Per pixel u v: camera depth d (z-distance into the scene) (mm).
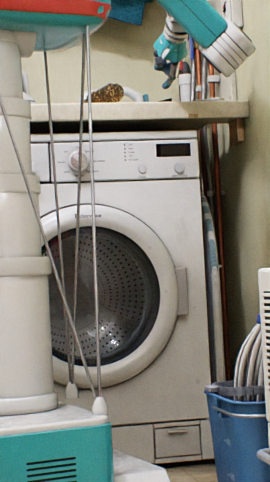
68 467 1606
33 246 1782
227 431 1708
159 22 3077
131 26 3059
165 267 2360
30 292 1755
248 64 2434
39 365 1760
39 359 1761
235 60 1983
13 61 1799
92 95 2427
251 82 2416
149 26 3070
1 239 1750
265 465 1634
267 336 1519
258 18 2340
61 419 1641
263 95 2329
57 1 1751
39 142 2366
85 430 1621
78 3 1768
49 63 3005
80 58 3024
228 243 2685
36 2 1736
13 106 1775
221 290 2618
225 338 2611
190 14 1959
